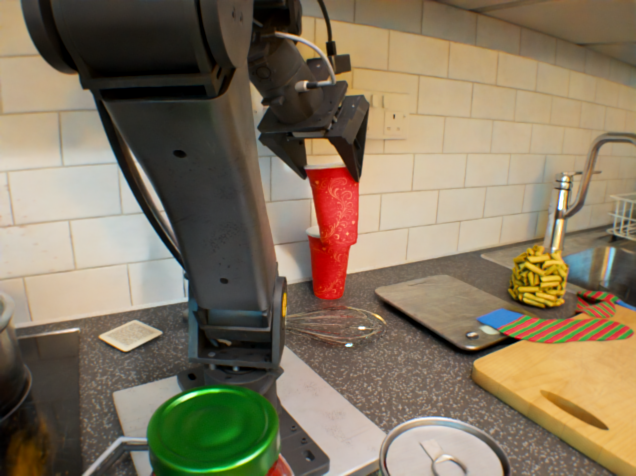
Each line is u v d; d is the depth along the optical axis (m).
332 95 0.480
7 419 0.368
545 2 0.680
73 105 0.528
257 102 0.640
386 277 0.802
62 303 0.585
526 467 0.348
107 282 0.610
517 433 0.393
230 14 0.151
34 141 0.515
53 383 0.435
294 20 0.390
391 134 0.771
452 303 0.650
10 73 0.478
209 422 0.181
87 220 0.575
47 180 0.536
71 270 0.580
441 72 0.804
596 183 1.192
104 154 0.564
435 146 0.844
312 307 0.670
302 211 0.738
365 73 0.726
